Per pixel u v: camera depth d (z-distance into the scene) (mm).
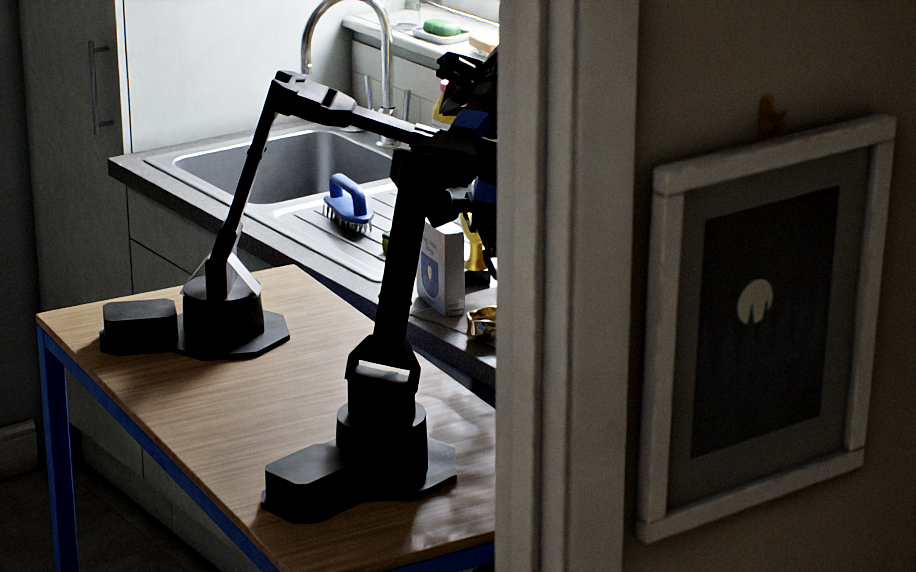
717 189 1839
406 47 4427
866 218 1958
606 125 1749
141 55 4358
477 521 2756
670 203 1794
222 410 3093
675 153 1821
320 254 3821
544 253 1809
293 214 4044
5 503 4901
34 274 4934
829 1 1876
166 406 3108
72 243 4724
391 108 4434
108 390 3178
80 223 4664
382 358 2847
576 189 1762
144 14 4335
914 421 2118
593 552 1889
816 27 1876
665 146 1812
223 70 4482
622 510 1888
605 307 1807
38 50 4660
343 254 3816
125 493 4931
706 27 1799
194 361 3265
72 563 3602
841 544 2108
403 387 2828
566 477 1857
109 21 4329
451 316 3532
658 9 1762
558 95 1746
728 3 1806
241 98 4528
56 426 3506
